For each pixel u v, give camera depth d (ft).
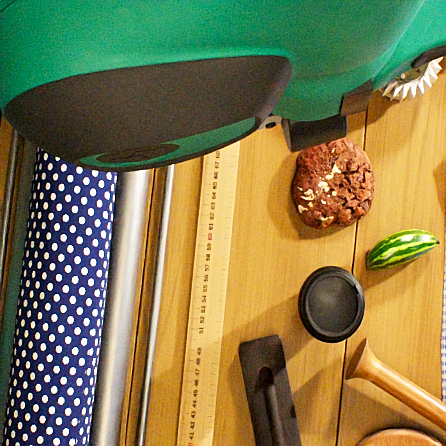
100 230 2.805
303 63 1.071
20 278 2.975
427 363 3.096
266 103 1.046
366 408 3.090
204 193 3.147
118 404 2.956
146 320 3.137
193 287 3.124
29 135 1.060
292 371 3.108
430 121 3.161
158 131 1.006
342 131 1.554
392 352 3.102
